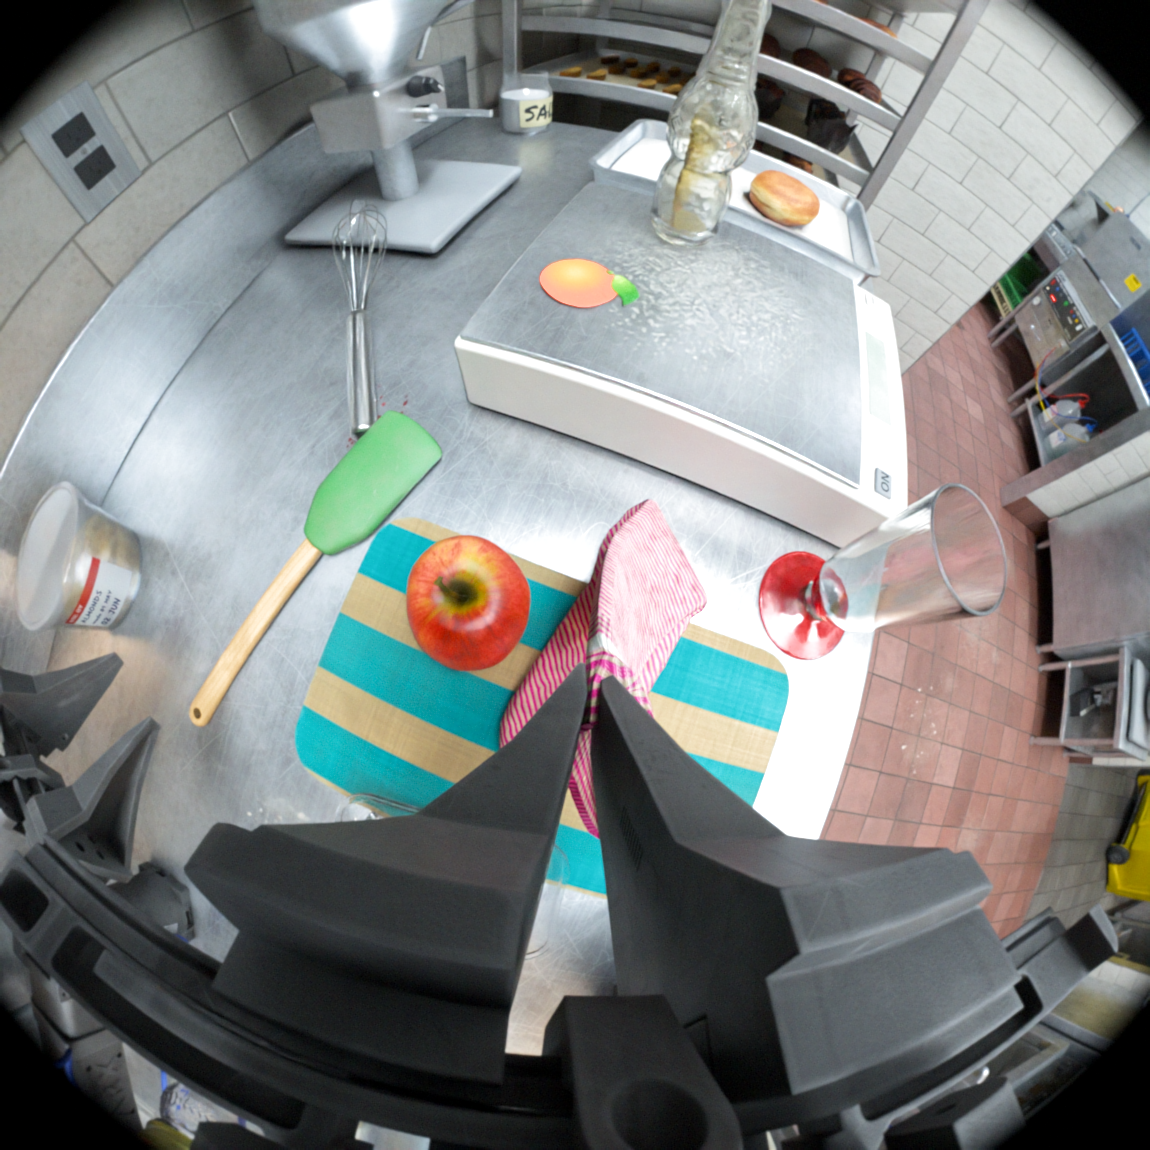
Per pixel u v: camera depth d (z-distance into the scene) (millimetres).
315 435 271
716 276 246
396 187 314
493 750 222
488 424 279
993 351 1768
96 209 119
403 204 327
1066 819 975
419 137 403
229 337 297
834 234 376
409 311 307
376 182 344
